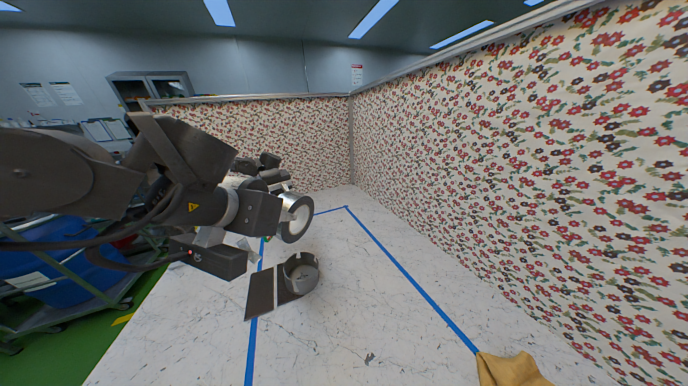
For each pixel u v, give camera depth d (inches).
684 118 6.57
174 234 20.80
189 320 15.46
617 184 8.45
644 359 8.69
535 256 12.42
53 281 31.56
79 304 38.00
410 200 25.08
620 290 9.03
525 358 9.91
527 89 10.83
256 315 15.34
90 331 37.74
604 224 9.11
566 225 10.55
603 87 8.18
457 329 13.24
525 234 12.74
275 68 112.77
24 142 3.24
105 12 67.93
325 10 82.67
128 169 4.60
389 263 20.08
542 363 10.91
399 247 22.40
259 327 14.57
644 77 7.15
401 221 27.87
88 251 4.57
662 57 6.69
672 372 7.97
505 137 12.59
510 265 14.19
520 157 12.01
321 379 11.23
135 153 4.68
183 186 5.23
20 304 45.44
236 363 12.32
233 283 19.04
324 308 15.76
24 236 30.54
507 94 11.86
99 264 4.82
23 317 41.76
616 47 7.59
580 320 10.79
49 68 75.64
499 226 14.38
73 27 73.21
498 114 12.66
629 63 7.39
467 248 17.82
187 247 7.35
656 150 7.28
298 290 17.13
